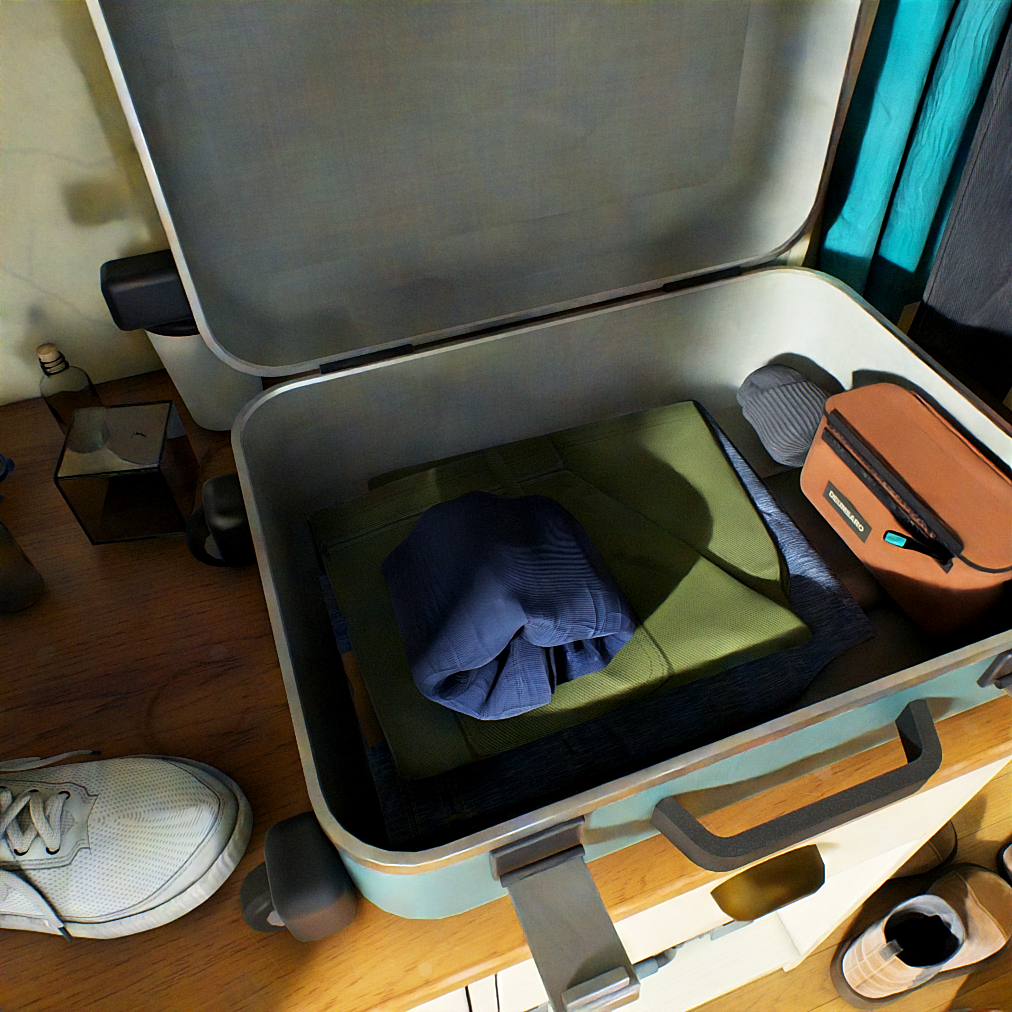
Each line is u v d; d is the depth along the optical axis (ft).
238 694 1.858
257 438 1.925
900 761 1.731
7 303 2.333
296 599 1.913
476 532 1.578
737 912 1.899
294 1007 1.447
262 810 1.681
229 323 1.980
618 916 1.561
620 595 1.526
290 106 1.841
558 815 1.250
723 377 2.439
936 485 1.744
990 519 1.679
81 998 1.460
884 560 1.856
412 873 1.223
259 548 1.603
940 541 1.657
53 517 2.221
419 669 1.438
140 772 1.592
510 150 2.085
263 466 1.977
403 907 1.379
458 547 1.570
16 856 1.430
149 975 1.483
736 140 2.289
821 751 1.528
